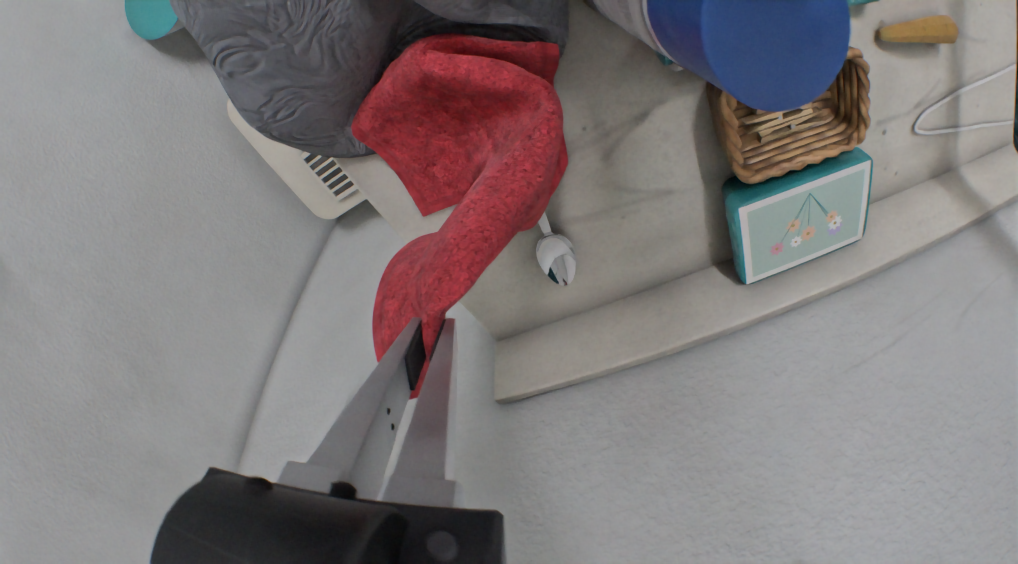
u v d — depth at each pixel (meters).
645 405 0.393
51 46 0.290
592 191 0.371
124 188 0.546
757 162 0.305
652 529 0.308
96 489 0.334
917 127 0.291
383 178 0.350
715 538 0.276
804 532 0.240
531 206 0.207
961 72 0.225
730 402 0.350
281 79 0.209
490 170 0.208
